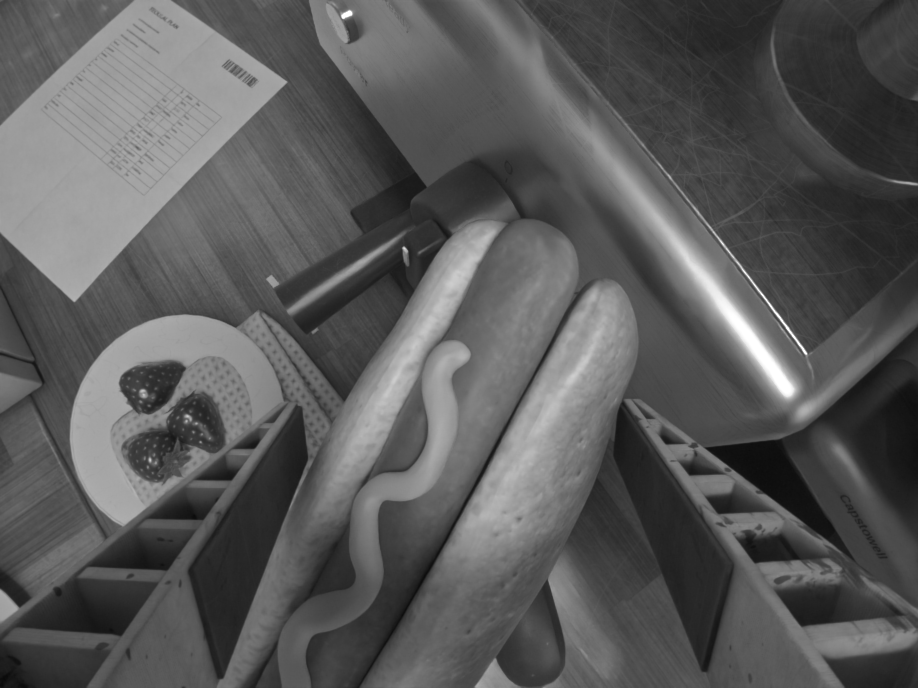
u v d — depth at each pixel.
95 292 0.412
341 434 0.119
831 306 0.121
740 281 0.122
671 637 0.389
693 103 0.129
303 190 0.439
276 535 0.108
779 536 0.083
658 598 0.394
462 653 0.112
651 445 0.108
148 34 0.460
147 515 0.084
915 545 0.259
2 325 0.378
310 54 0.465
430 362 0.105
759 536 0.083
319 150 0.447
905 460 0.266
